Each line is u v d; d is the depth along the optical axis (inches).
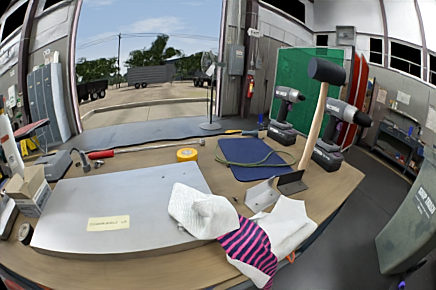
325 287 20.46
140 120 132.18
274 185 14.08
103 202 8.52
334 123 15.64
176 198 9.78
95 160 14.90
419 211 11.61
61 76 64.10
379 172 70.16
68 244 4.37
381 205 42.59
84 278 3.59
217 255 7.58
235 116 159.88
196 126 122.17
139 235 7.04
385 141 97.39
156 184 11.45
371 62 92.40
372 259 21.83
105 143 83.90
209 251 7.80
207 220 7.85
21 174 6.58
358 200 48.98
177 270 6.34
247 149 20.45
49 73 47.59
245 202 11.73
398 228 18.30
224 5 99.93
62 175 10.39
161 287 5.15
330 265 26.23
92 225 6.47
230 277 6.27
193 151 17.56
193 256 7.36
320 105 12.94
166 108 181.22
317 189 13.45
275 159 18.43
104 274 4.58
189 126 121.28
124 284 4.57
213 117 150.22
